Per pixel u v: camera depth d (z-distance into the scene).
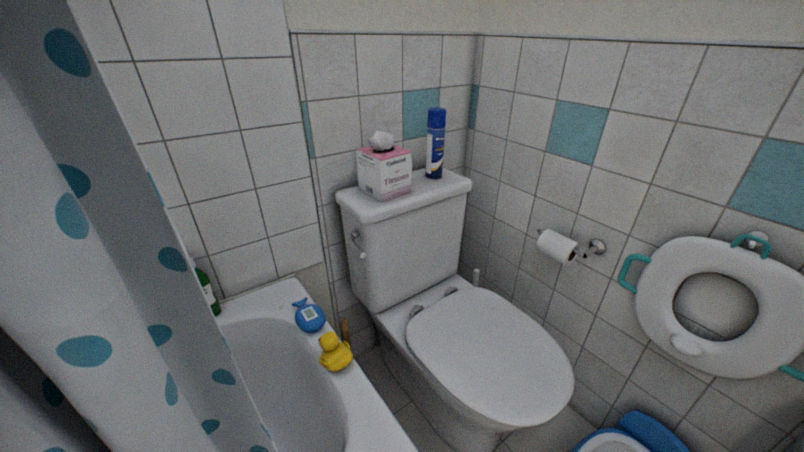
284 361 0.945
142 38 0.616
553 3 0.870
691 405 0.898
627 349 0.998
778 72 0.597
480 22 1.063
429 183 1.047
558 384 0.836
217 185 0.800
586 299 1.058
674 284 0.797
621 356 1.021
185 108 0.699
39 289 0.203
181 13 0.634
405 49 0.952
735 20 0.623
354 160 1.005
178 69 0.666
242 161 0.811
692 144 0.726
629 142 0.823
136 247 0.313
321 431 0.848
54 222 0.201
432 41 0.994
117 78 0.618
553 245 0.967
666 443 0.941
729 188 0.699
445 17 0.992
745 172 0.673
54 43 0.227
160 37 0.630
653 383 0.965
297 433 0.955
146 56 0.630
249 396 0.401
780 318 0.660
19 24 0.218
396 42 0.927
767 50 0.600
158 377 0.286
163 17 0.621
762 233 0.675
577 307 1.095
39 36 0.224
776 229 0.662
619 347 1.017
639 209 0.853
